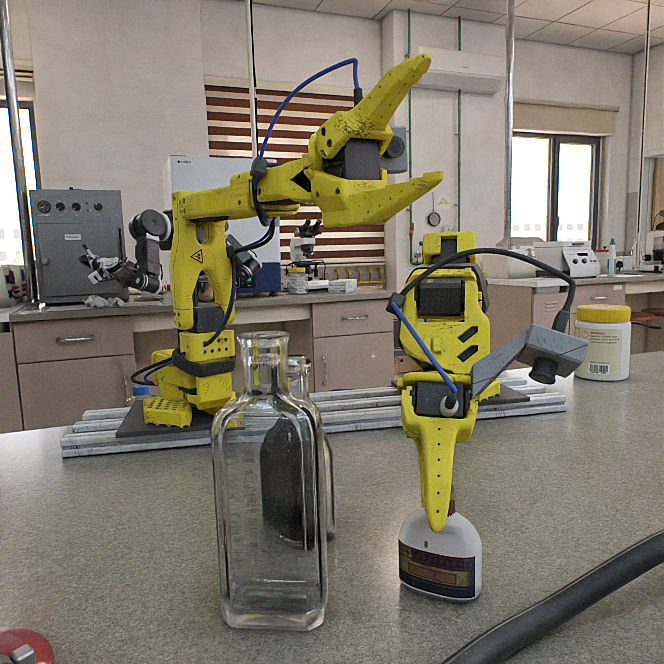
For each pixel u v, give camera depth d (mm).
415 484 496
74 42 4251
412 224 5387
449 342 377
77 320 2310
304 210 5269
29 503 480
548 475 507
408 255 5516
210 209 498
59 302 2566
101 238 2570
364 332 2798
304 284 2832
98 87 4346
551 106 6216
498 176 5788
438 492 323
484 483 494
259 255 2657
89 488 508
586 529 409
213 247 577
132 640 304
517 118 6072
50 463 573
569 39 6029
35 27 4147
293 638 302
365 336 2803
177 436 607
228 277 591
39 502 481
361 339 2797
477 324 377
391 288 5621
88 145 4370
